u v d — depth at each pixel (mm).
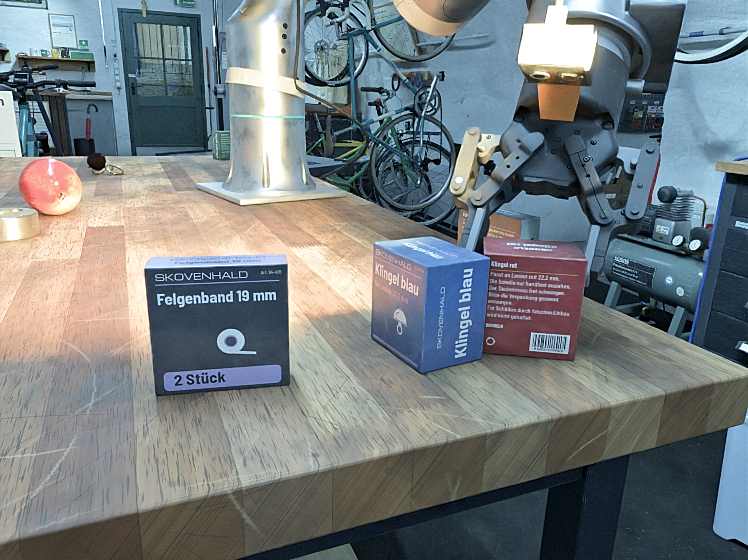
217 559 263
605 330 445
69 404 318
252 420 308
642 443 358
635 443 355
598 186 396
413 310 362
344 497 281
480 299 373
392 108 5759
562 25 344
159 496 248
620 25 411
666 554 1381
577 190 417
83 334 409
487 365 380
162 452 278
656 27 415
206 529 256
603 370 378
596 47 358
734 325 1894
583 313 479
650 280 2498
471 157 439
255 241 681
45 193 752
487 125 4324
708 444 1835
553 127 429
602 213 392
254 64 902
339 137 6326
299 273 564
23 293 487
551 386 354
